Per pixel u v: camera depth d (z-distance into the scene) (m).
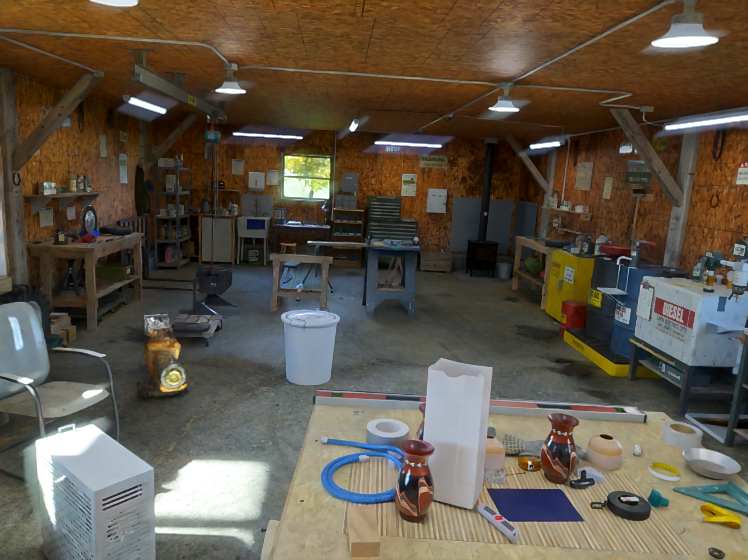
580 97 5.012
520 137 9.768
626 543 1.318
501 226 11.234
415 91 5.213
